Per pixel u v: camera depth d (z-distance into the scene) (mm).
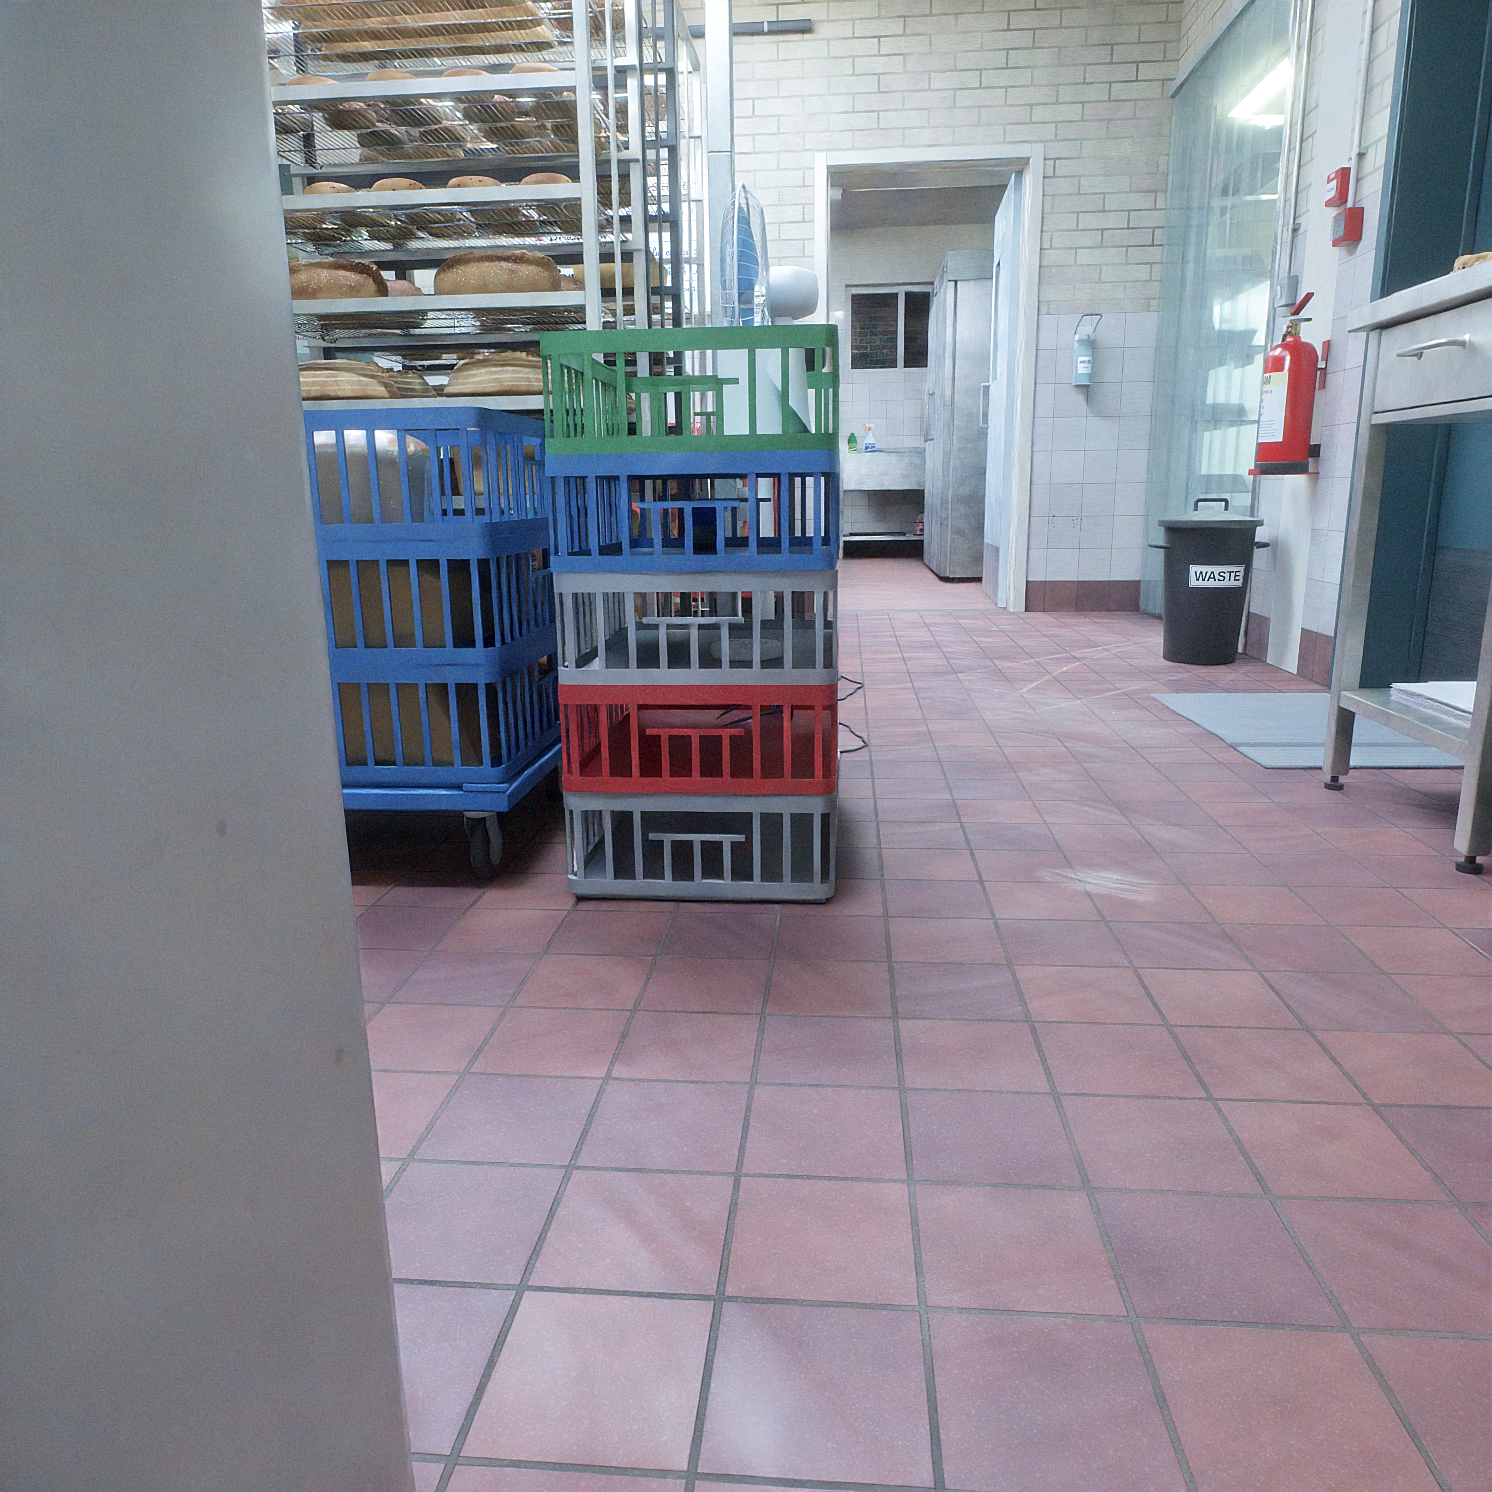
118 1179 315
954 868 1728
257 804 389
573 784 1569
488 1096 1091
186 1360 348
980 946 1432
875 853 1805
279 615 404
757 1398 722
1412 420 1861
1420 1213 895
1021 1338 770
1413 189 2824
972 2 4714
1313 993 1285
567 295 2021
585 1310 803
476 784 1598
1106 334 4971
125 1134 318
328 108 2097
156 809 332
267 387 394
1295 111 3470
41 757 284
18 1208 277
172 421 339
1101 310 4950
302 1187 424
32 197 279
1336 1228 879
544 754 1822
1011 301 5123
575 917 1551
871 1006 1270
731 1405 717
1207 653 3632
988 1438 689
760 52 4832
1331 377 3206
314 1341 434
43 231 283
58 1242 291
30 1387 281
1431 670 3025
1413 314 1792
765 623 2087
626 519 1476
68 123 292
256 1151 390
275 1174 403
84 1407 301
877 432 9700
